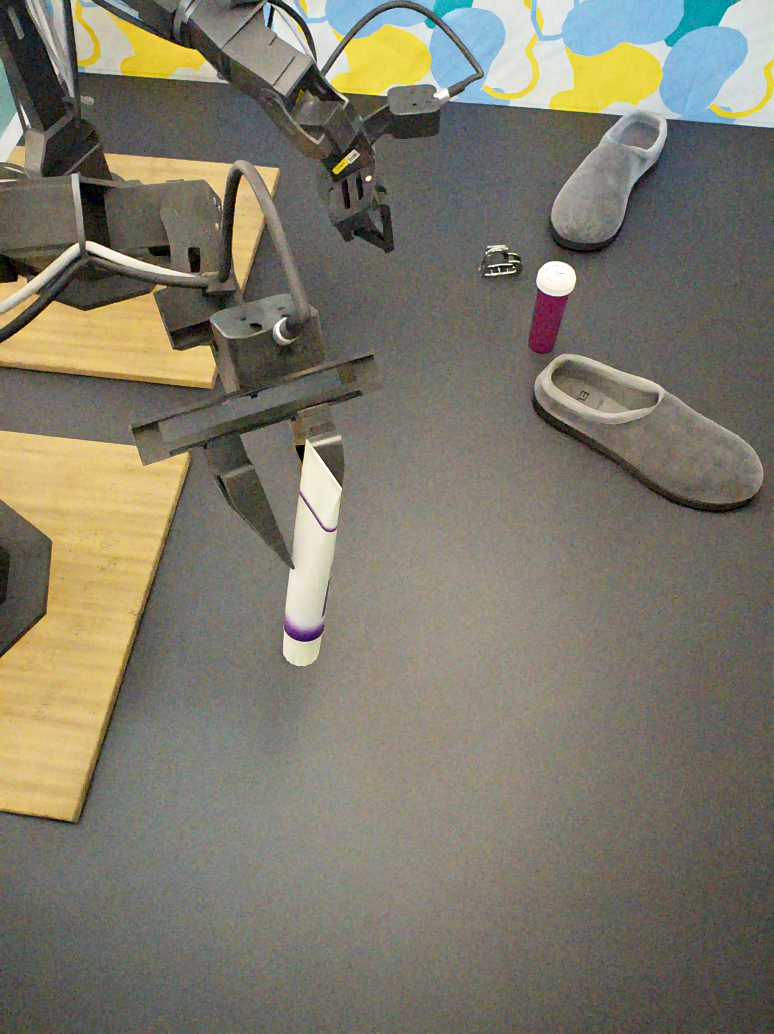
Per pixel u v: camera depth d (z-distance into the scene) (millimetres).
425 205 1153
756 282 1075
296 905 700
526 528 887
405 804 742
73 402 977
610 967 676
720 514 896
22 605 818
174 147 1221
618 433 896
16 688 784
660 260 1096
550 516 895
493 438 948
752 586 851
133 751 767
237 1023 656
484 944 685
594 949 682
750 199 1158
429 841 726
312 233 1125
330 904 700
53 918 695
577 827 732
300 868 715
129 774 756
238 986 669
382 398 979
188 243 448
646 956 680
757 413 966
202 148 1219
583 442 945
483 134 1234
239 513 504
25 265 460
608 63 1193
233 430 473
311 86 753
